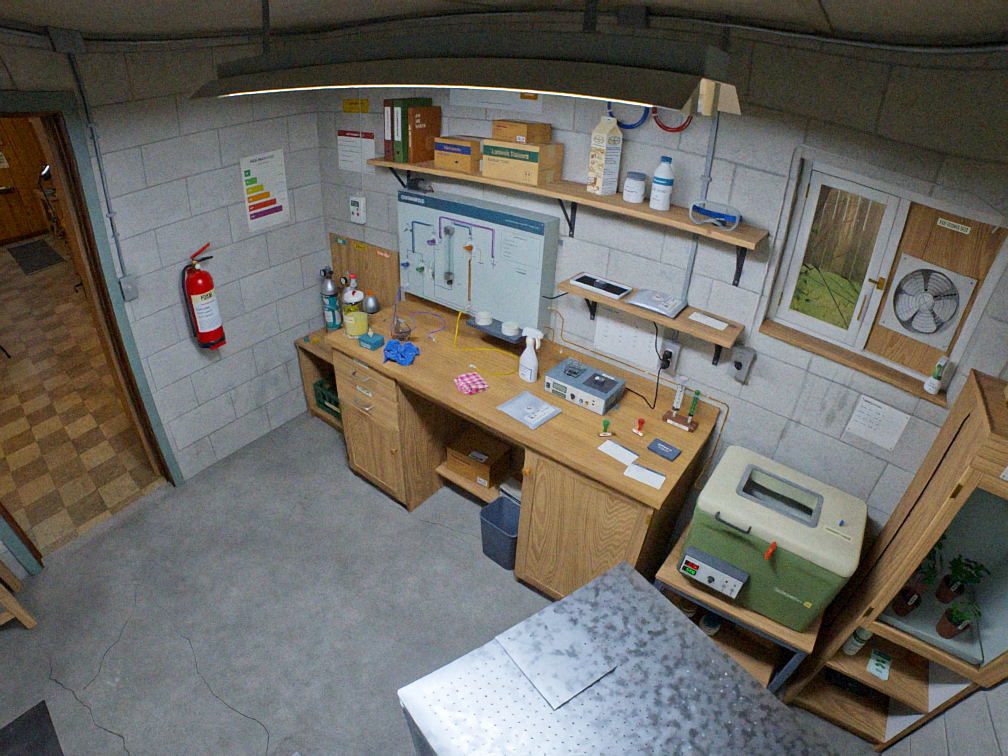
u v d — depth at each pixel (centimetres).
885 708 167.3
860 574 169.5
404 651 204.5
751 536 152.8
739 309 172.7
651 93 51.2
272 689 182.9
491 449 265.9
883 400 151.5
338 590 227.2
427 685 117.6
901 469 155.3
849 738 166.1
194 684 178.2
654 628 133.2
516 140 176.8
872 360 154.6
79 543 227.3
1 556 192.7
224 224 242.2
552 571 214.6
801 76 125.6
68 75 155.3
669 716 111.4
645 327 198.8
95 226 185.9
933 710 138.4
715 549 164.5
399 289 250.5
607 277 199.7
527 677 119.9
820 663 162.1
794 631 158.0
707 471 208.8
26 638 180.2
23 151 660.5
